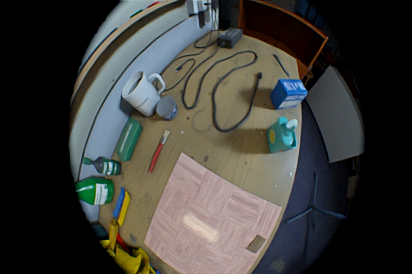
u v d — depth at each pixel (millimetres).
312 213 721
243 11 534
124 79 187
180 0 169
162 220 158
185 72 291
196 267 119
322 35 252
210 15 290
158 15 153
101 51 60
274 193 170
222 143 211
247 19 697
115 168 172
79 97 61
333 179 799
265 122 222
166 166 199
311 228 642
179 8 190
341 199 624
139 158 206
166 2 111
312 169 923
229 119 228
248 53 319
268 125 219
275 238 712
